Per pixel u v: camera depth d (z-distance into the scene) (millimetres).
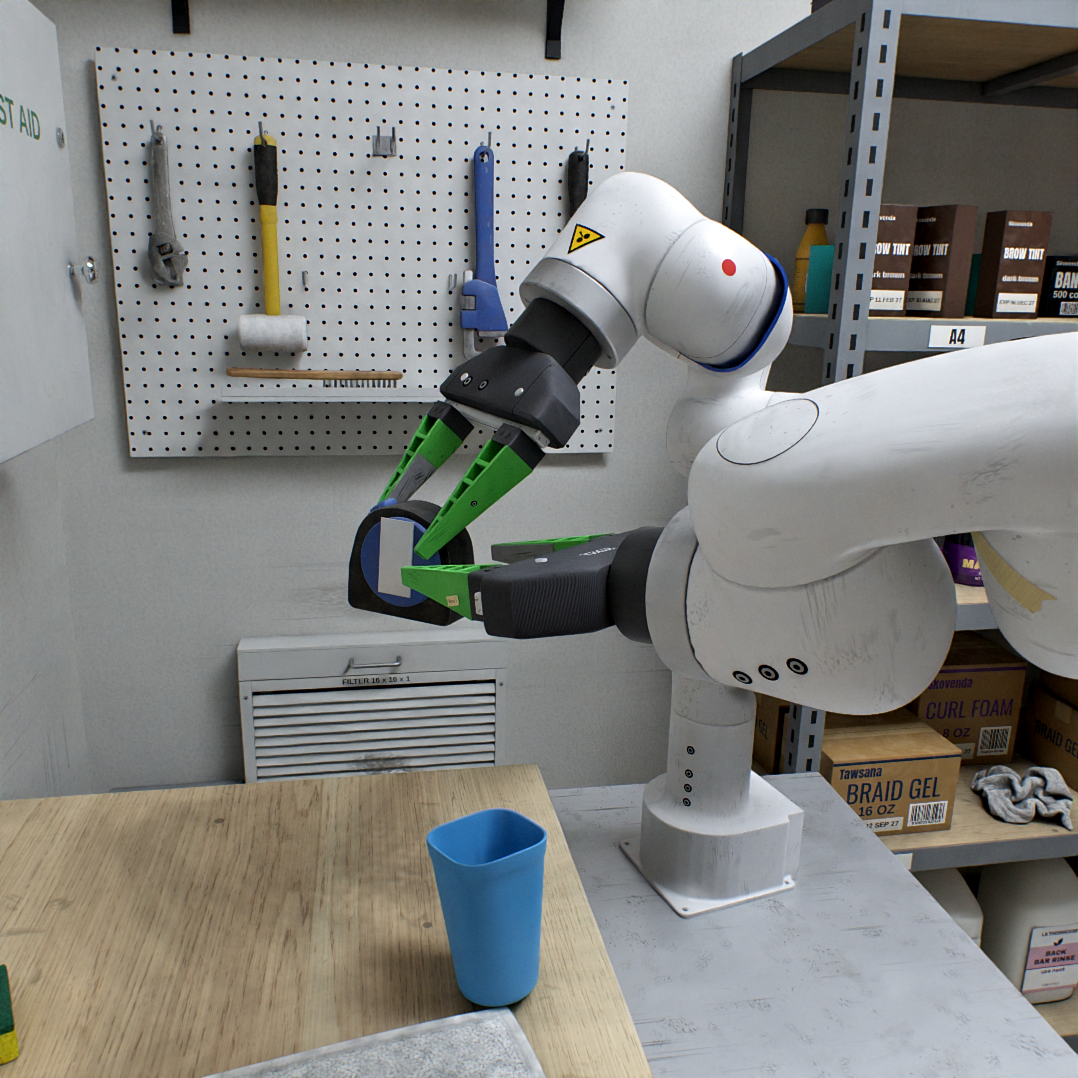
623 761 1831
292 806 781
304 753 1646
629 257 541
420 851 722
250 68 1391
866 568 318
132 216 1413
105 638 1589
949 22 1270
